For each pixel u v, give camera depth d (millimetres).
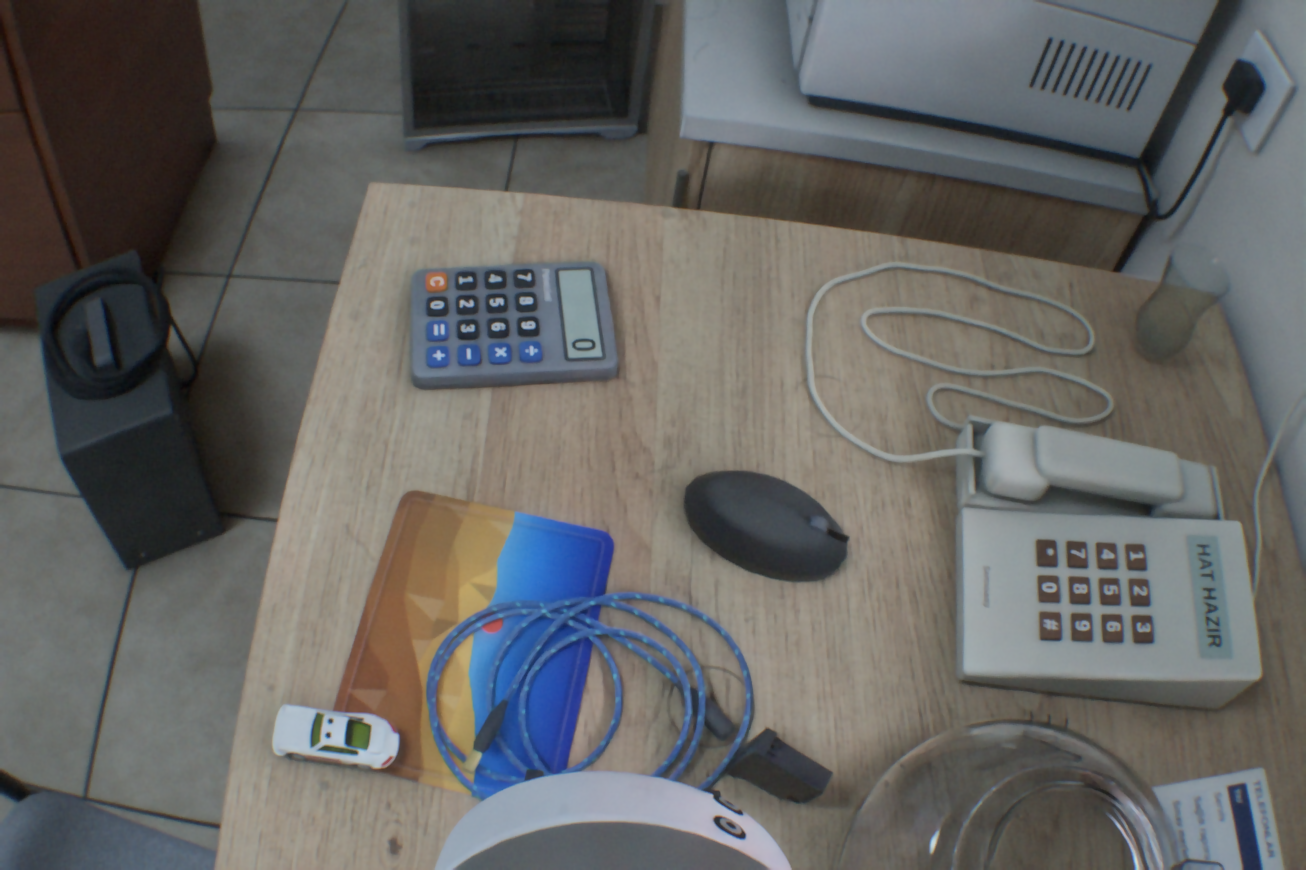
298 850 522
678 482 683
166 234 1687
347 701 573
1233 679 589
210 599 1365
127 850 748
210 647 1326
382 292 741
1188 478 675
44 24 1105
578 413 703
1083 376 782
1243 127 816
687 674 611
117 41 1340
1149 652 606
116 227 1469
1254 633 603
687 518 665
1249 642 600
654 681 606
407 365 708
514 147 1933
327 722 540
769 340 759
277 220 1764
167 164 1639
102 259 1434
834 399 736
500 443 683
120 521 1275
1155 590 630
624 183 1907
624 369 728
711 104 935
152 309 1372
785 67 985
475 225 788
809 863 555
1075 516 668
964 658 619
